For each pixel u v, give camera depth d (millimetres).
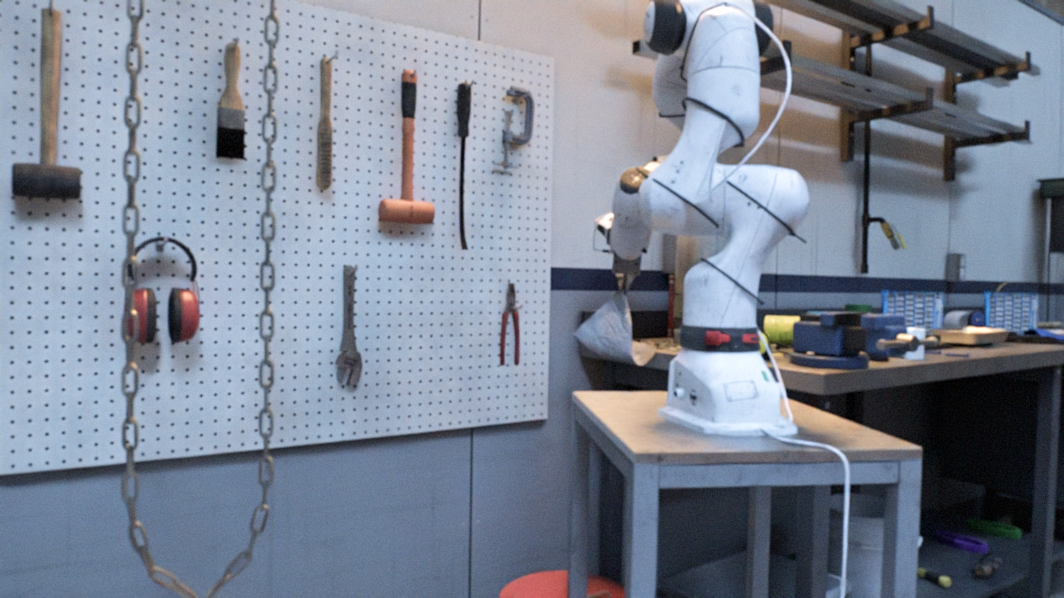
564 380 1879
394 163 1576
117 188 1284
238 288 1405
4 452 1200
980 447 2642
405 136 1551
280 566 1489
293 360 1468
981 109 3076
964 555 2301
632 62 1975
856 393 2451
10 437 1204
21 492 1236
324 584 1542
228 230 1392
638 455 879
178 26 1331
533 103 1740
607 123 1933
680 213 1089
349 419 1537
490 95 1704
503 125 1726
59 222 1236
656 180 1100
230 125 1370
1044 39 3423
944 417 2754
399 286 1591
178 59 1333
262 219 794
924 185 2827
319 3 1501
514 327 1747
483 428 1749
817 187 2444
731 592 1903
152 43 1308
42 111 1185
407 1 1609
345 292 1510
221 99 1363
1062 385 2417
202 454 1377
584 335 1654
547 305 1811
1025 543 2408
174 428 1348
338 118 1505
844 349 1377
